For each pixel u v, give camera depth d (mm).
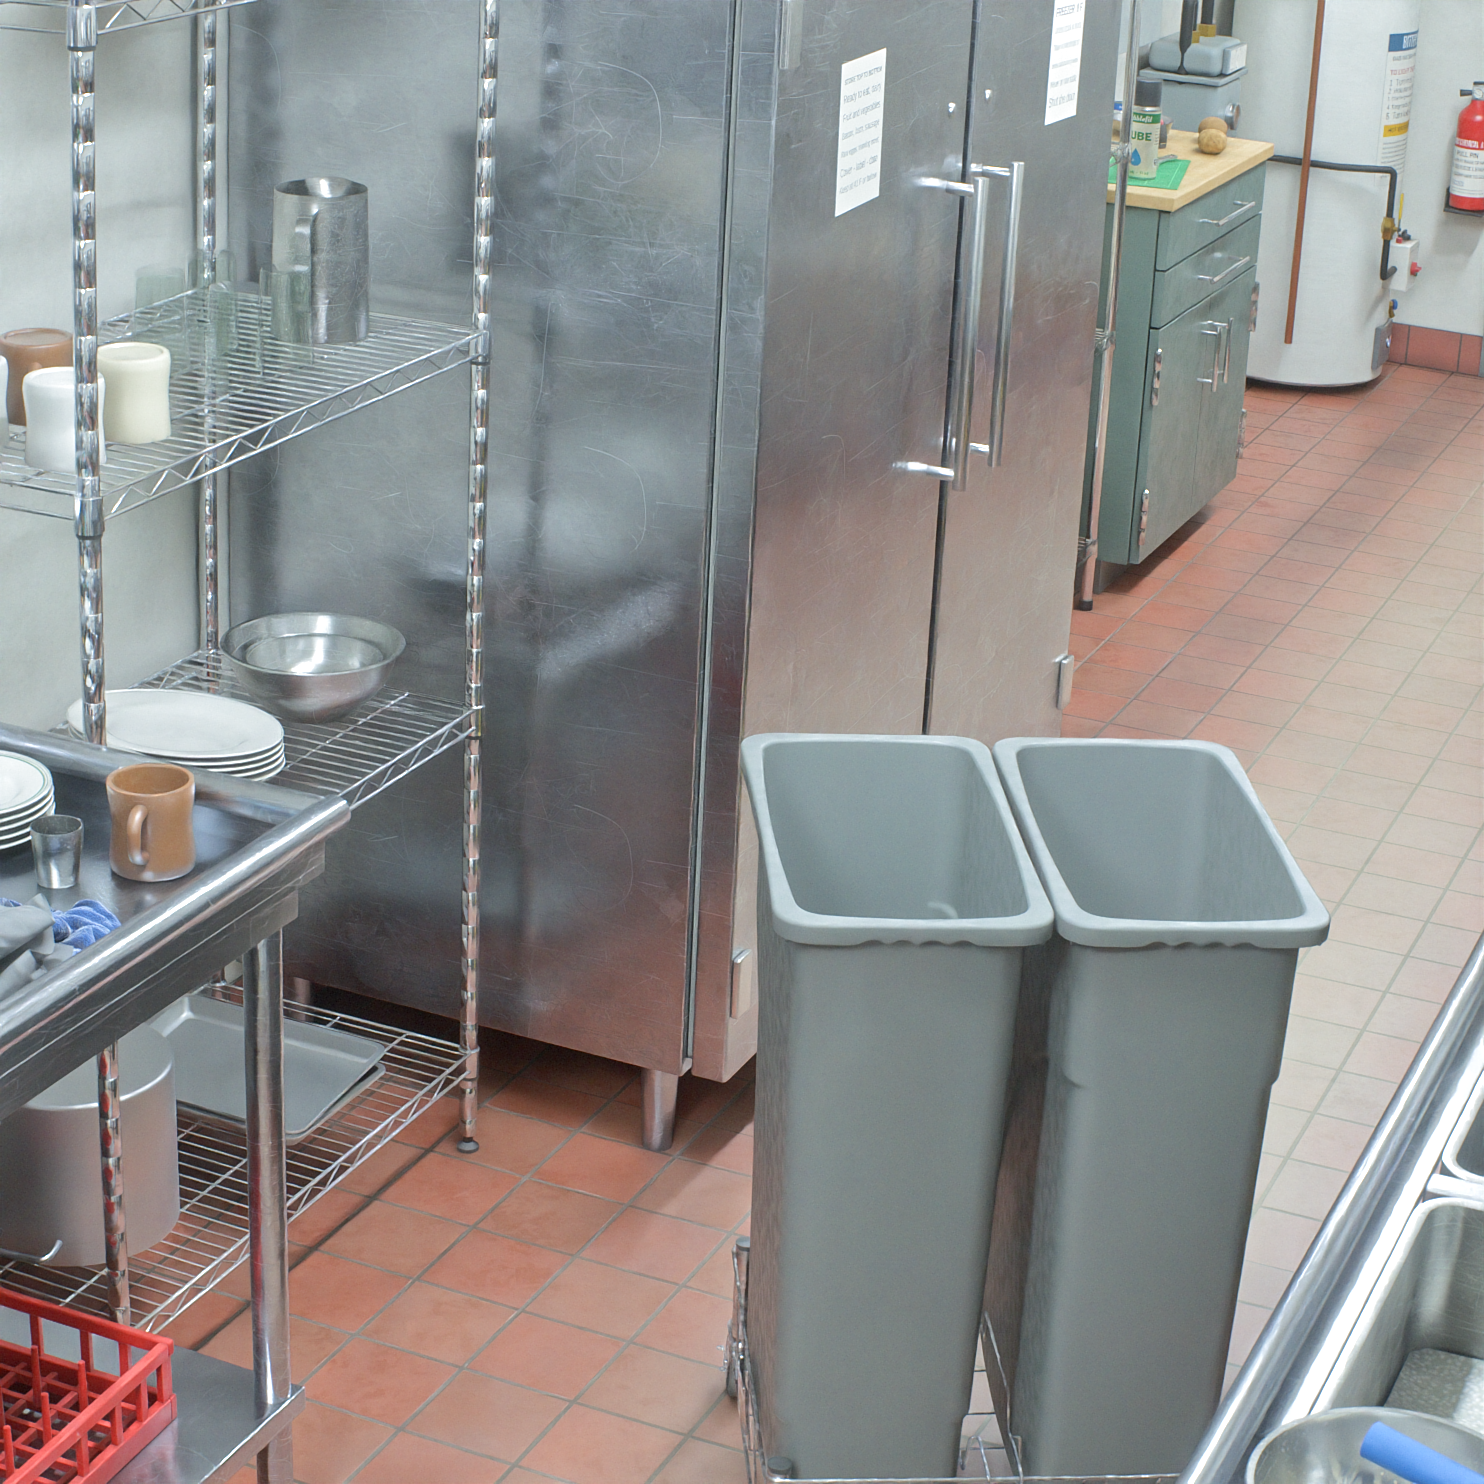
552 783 4159
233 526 4241
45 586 3872
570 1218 4150
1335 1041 4755
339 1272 3987
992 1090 3104
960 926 3000
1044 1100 3244
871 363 4182
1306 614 6689
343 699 3922
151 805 3006
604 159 3828
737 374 3849
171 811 3018
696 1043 4199
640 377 3906
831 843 3490
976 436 4652
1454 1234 2508
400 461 4095
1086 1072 3105
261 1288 3243
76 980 2678
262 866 2937
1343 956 5049
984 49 4357
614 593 4024
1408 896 5290
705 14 3709
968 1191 3147
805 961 3036
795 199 3825
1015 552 4943
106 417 3337
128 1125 3632
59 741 3177
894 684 4524
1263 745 5934
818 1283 3177
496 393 4001
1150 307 6475
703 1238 4118
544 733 4139
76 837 3001
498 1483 3567
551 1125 4391
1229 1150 3149
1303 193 8189
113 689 4062
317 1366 3777
